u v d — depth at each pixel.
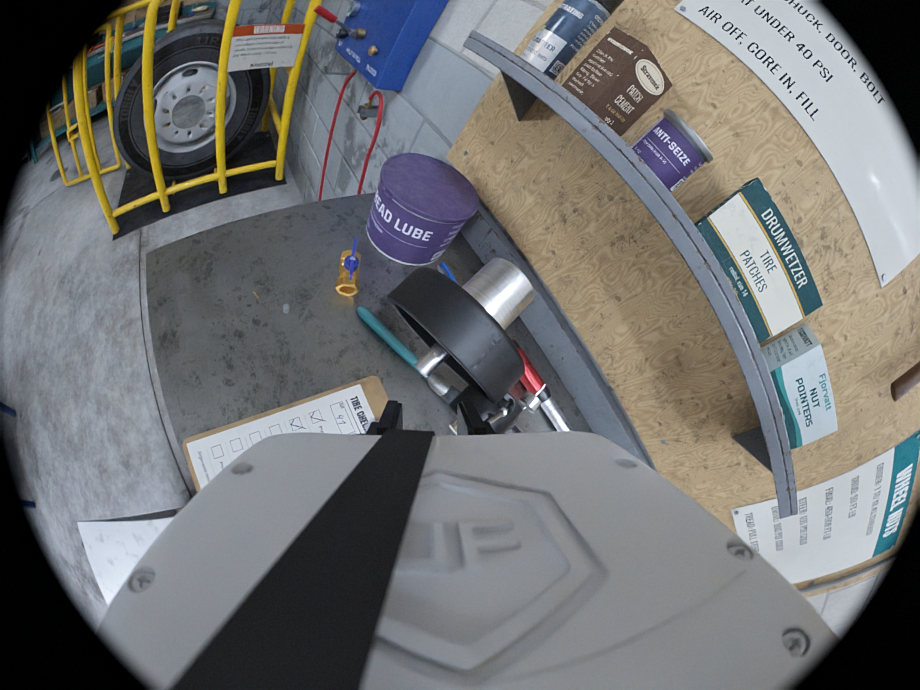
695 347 0.399
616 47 0.211
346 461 0.053
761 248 0.201
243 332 0.354
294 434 0.063
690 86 0.243
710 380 0.391
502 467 0.055
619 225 0.429
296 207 0.487
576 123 0.265
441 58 0.531
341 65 0.814
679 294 0.395
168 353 0.273
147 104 0.434
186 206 1.092
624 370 0.515
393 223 0.475
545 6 0.319
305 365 0.387
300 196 1.549
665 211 0.241
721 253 0.239
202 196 1.171
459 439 0.069
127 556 0.156
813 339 0.185
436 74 0.564
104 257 0.689
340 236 0.512
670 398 0.458
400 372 0.459
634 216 0.405
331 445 0.060
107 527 0.152
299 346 0.393
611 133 0.244
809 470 0.243
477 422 0.115
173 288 0.306
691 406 0.429
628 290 0.460
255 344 0.358
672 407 0.459
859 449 0.149
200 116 1.325
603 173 0.411
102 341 0.614
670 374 0.447
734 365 0.352
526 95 0.404
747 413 0.346
